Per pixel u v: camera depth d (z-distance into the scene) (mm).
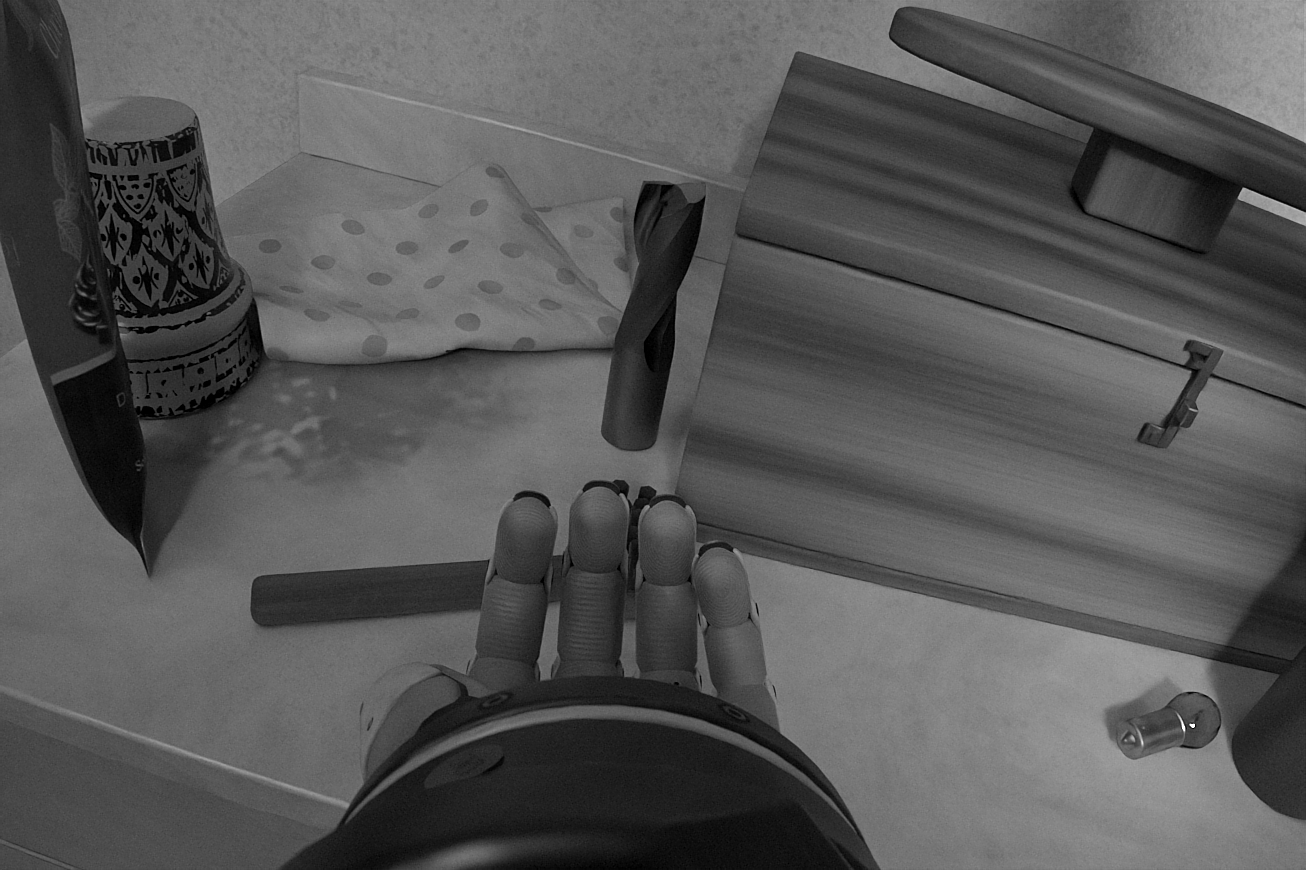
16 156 186
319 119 506
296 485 331
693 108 519
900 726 335
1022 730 351
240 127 531
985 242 316
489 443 380
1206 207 368
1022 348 315
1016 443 340
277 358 366
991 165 387
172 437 327
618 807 58
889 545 372
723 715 92
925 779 321
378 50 500
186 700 254
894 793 312
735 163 538
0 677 236
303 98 498
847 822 89
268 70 508
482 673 212
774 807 65
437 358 412
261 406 355
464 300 412
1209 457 342
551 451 388
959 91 504
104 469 251
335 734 264
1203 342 312
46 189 196
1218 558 375
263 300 363
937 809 313
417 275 432
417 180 530
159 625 269
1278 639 405
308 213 472
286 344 362
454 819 56
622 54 500
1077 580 383
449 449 371
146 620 268
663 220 340
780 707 326
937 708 347
